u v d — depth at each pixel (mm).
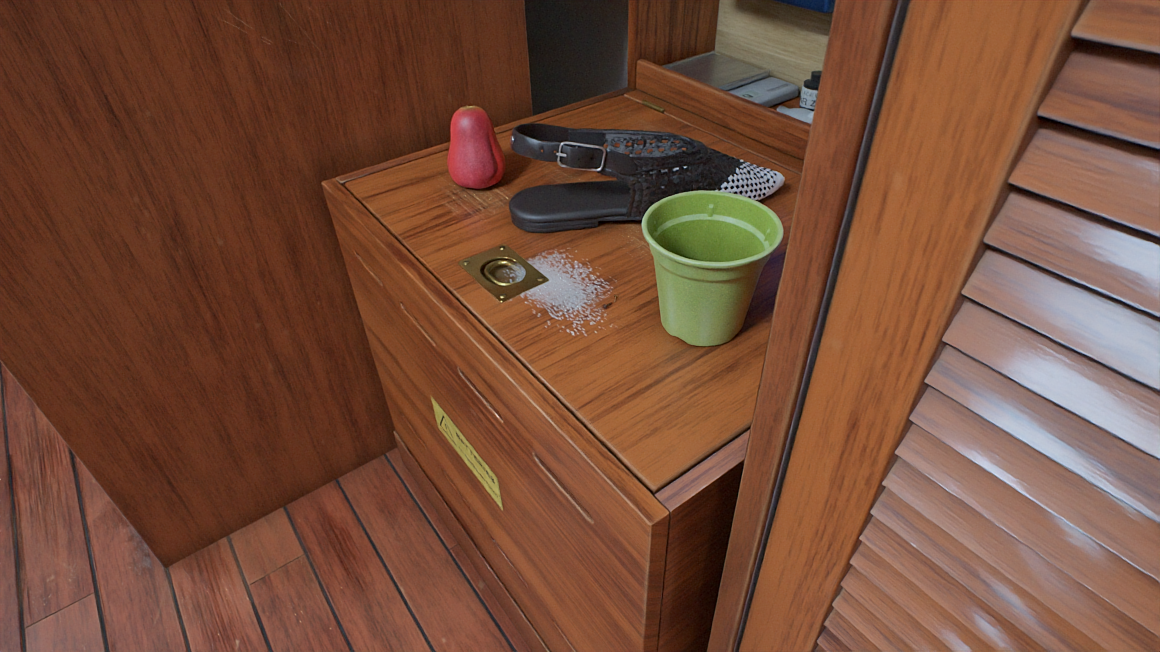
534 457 491
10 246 592
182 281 695
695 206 494
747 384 456
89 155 593
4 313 615
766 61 870
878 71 212
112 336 680
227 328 751
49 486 969
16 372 645
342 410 909
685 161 587
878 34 204
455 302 534
